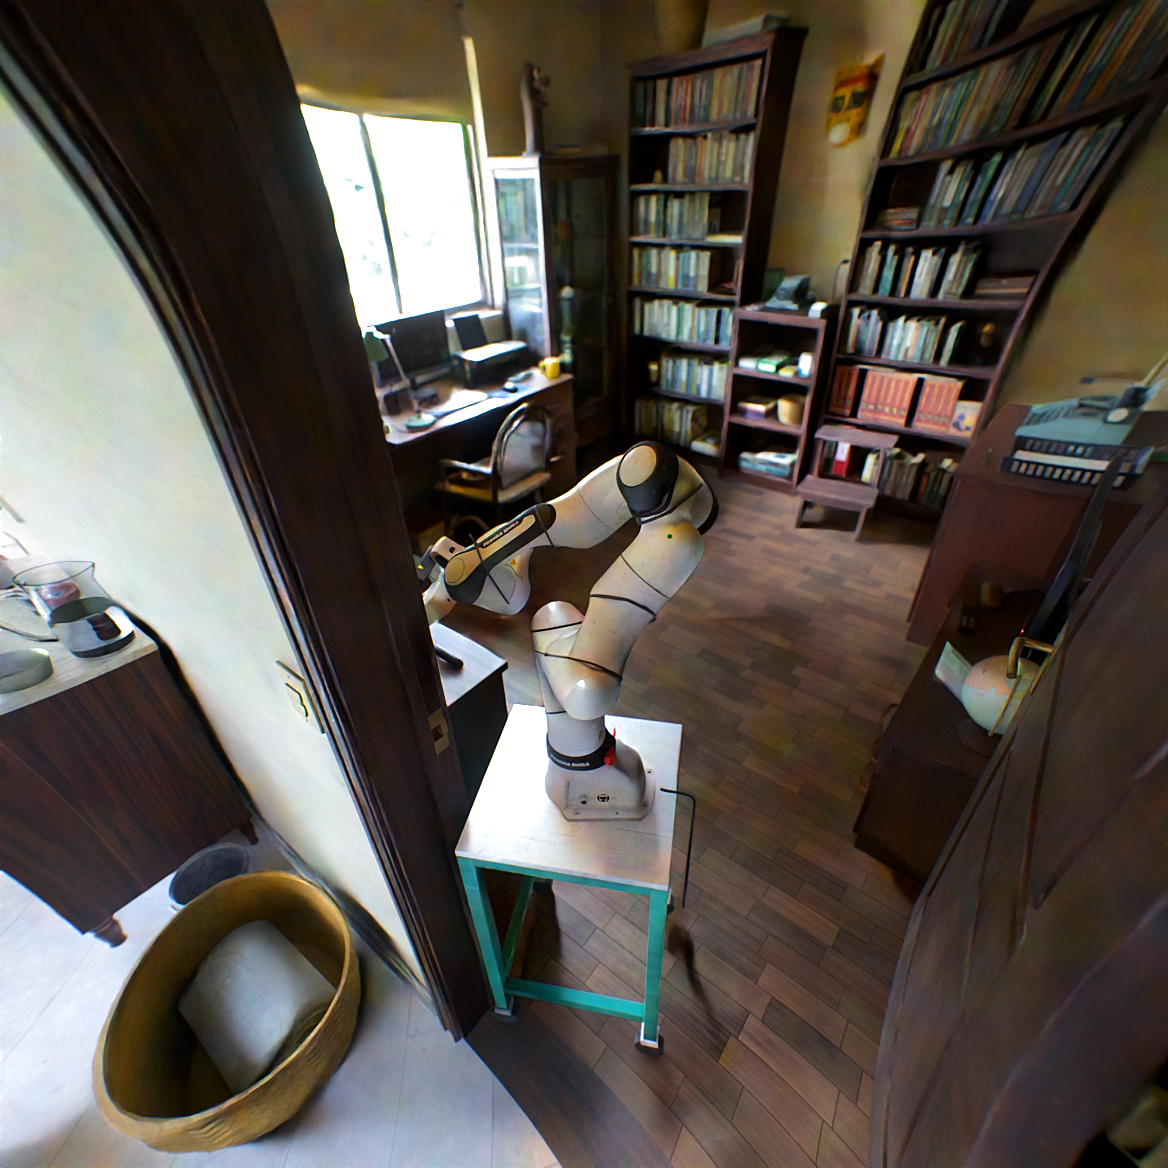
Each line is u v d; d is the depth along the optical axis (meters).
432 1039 1.557
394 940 1.527
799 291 3.498
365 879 1.389
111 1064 1.392
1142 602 0.774
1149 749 0.563
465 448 3.831
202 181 0.556
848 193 3.383
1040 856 0.725
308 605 0.775
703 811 2.070
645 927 1.764
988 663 1.545
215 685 1.418
